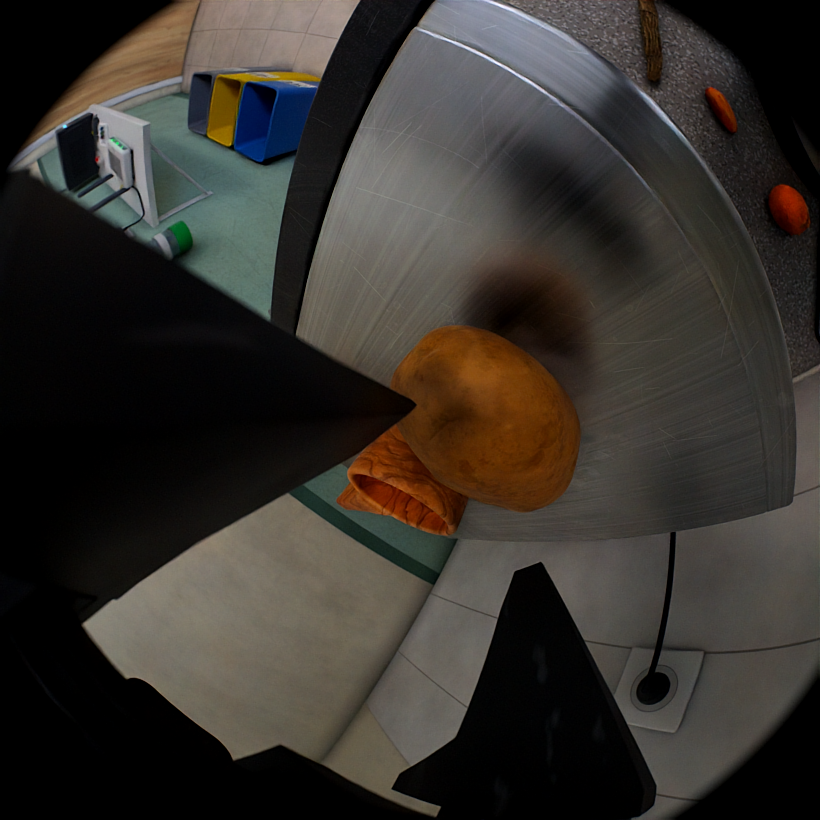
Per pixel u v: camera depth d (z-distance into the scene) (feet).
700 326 0.233
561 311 0.339
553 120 0.167
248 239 2.044
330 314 0.569
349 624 1.527
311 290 0.538
